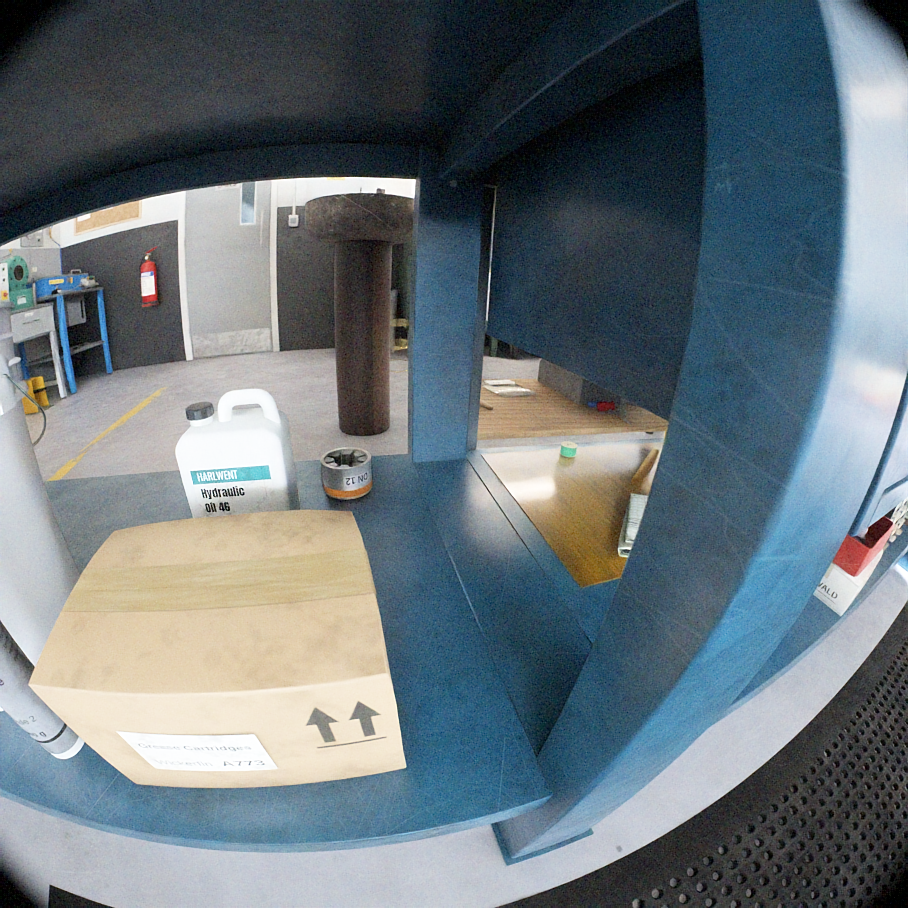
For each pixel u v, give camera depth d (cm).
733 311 10.3
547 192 42.3
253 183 249.7
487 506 63.0
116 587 20.7
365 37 21.4
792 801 31.2
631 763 18.0
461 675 34.5
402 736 28.2
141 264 246.8
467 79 30.3
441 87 32.4
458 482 69.7
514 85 26.2
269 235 275.1
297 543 28.2
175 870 23.2
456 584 46.4
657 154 24.3
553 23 18.0
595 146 31.5
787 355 8.6
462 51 24.4
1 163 17.1
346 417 151.7
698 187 21.6
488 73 28.6
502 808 22.5
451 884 29.9
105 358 255.5
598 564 50.1
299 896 25.6
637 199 28.2
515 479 71.2
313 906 24.7
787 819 28.8
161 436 144.9
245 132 39.5
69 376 202.8
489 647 37.9
